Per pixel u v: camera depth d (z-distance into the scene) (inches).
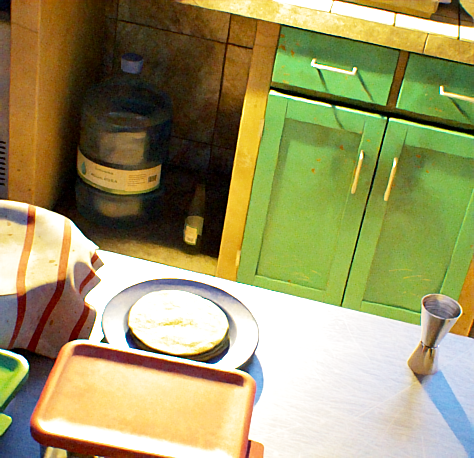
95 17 113.15
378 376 44.96
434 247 98.19
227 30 115.78
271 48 91.46
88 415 36.05
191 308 45.84
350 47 89.04
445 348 47.52
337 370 44.88
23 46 96.27
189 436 35.92
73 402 36.50
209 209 118.37
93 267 45.66
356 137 93.57
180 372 38.82
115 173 107.27
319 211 98.57
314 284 103.29
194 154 125.34
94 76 118.53
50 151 107.53
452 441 42.02
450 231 96.90
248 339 44.88
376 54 88.91
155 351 43.19
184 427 36.27
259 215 99.84
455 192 94.59
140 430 35.80
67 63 106.38
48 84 101.46
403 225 97.56
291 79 91.75
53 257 43.90
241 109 120.78
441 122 92.05
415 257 99.22
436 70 88.62
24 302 41.08
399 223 97.53
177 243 111.07
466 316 102.77
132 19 117.36
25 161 103.23
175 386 38.09
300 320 47.66
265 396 42.65
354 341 46.90
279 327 46.94
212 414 37.08
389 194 95.75
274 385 43.34
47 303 42.17
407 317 102.88
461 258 97.94
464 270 98.59
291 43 89.91
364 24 87.15
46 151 106.06
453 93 89.44
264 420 41.37
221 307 46.78
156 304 45.71
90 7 110.23
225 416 37.10
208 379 38.72
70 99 110.63
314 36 89.15
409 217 96.97
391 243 98.90
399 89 91.18
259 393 42.75
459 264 98.34
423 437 41.96
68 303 42.66
